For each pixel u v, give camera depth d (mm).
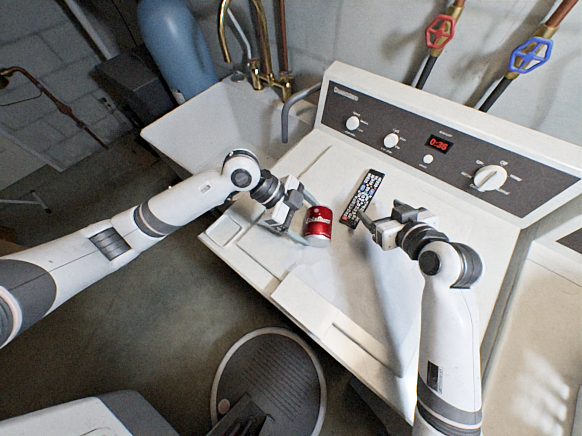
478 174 517
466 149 521
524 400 390
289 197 413
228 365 978
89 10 1565
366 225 450
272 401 911
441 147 549
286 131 839
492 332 468
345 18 639
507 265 511
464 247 296
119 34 1656
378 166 668
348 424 1065
